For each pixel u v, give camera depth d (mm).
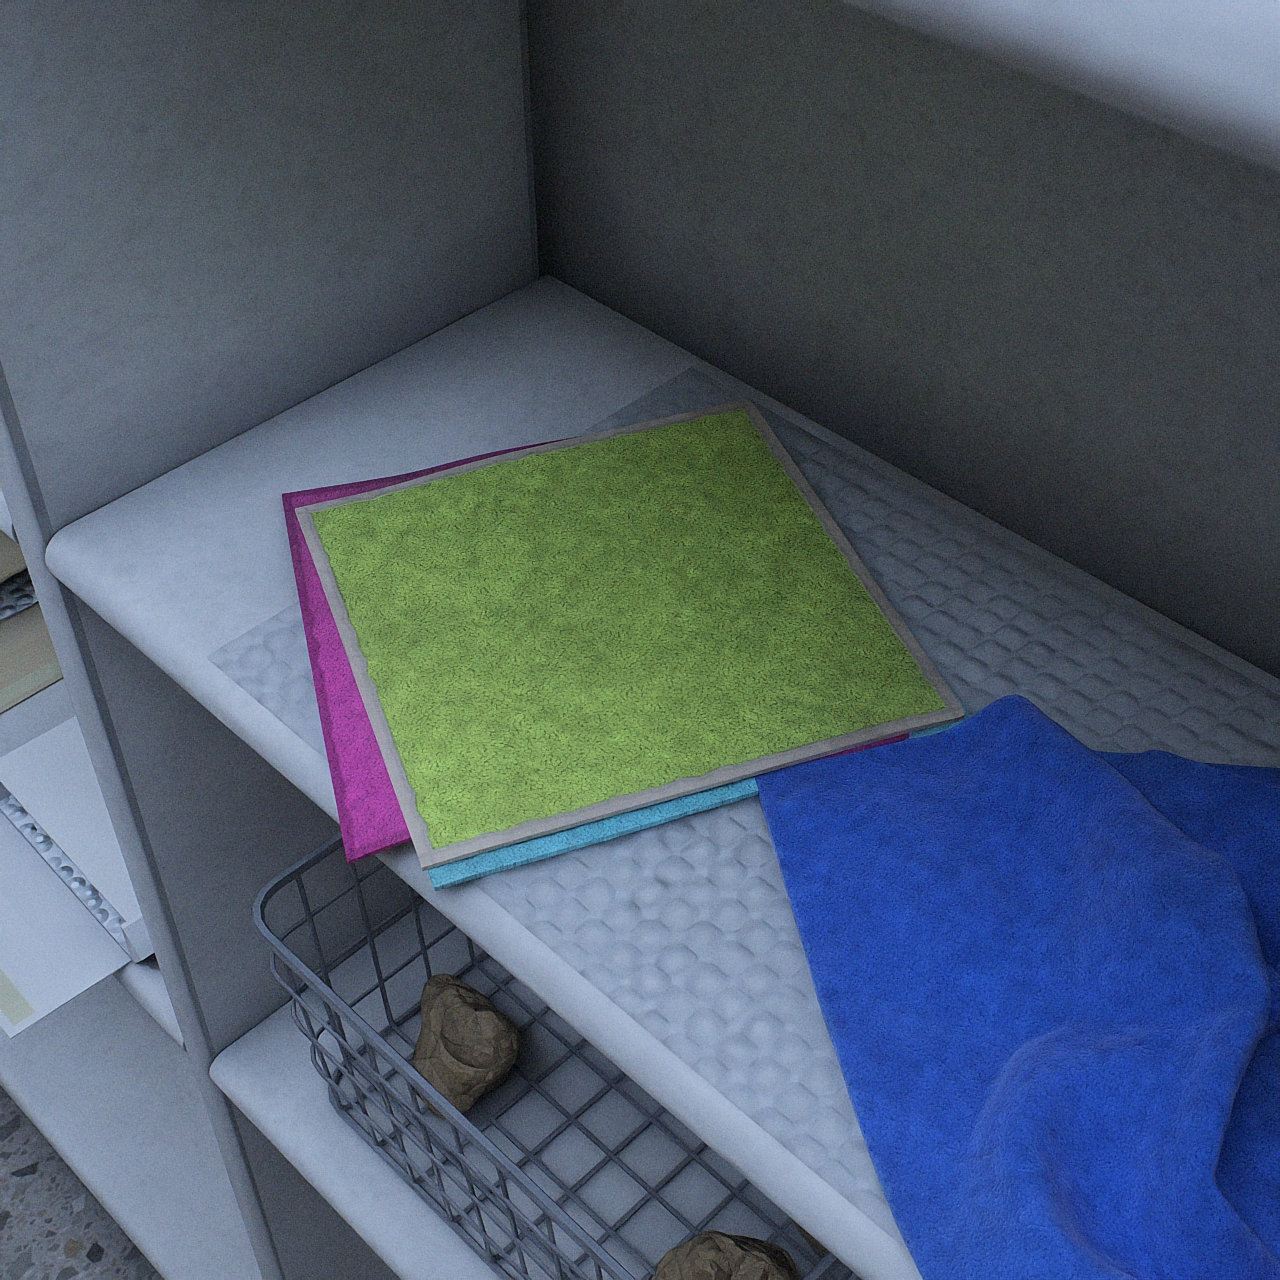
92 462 638
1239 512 579
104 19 553
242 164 620
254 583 619
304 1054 884
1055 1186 426
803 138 636
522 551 618
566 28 699
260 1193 985
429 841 522
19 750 996
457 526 628
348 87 637
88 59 556
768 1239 806
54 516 638
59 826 955
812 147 635
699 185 689
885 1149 451
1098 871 486
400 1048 886
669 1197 826
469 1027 824
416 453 674
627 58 682
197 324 642
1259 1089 463
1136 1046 448
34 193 566
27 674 1081
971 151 583
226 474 665
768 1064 476
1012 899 498
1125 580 631
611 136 713
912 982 487
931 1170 447
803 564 612
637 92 688
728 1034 483
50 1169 1496
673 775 540
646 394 702
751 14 624
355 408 695
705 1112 470
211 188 616
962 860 511
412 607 597
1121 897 471
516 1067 871
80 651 680
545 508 635
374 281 695
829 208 644
